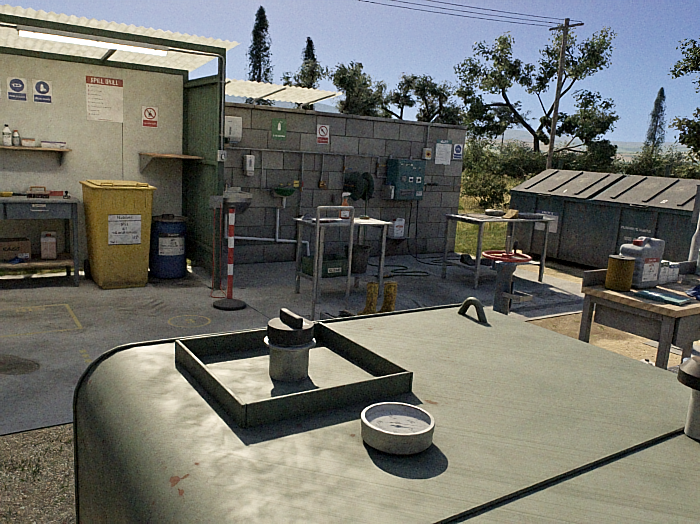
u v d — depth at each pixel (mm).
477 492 595
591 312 3087
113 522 709
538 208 8961
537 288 7018
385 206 8405
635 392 887
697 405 737
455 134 8859
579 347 1088
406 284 6791
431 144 8644
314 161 7647
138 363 882
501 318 1254
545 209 8855
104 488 748
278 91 6554
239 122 6854
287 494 572
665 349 2745
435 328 1151
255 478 596
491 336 1122
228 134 6810
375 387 799
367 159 8084
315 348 993
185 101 6574
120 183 5740
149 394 783
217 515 546
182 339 906
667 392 895
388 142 8218
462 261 7074
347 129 7818
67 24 4857
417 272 7521
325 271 5780
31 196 5495
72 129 6024
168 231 6228
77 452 930
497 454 675
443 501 576
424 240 8928
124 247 5730
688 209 7082
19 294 5379
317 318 5212
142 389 799
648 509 584
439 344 1055
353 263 6068
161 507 592
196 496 578
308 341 846
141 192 5690
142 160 6378
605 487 620
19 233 5944
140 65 6248
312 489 583
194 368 831
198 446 654
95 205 5509
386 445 651
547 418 778
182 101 6568
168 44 5316
